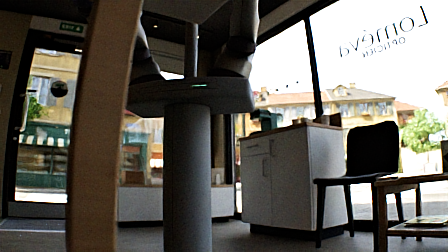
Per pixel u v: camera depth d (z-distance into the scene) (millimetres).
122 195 2639
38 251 1382
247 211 2434
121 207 2607
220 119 3941
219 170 3453
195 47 1178
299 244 1827
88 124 197
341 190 2095
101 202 200
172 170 972
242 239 2114
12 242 1501
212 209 3132
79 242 188
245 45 1054
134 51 1114
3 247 1354
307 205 1914
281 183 2149
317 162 2000
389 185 1241
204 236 940
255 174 2411
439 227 1094
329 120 2347
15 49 2797
